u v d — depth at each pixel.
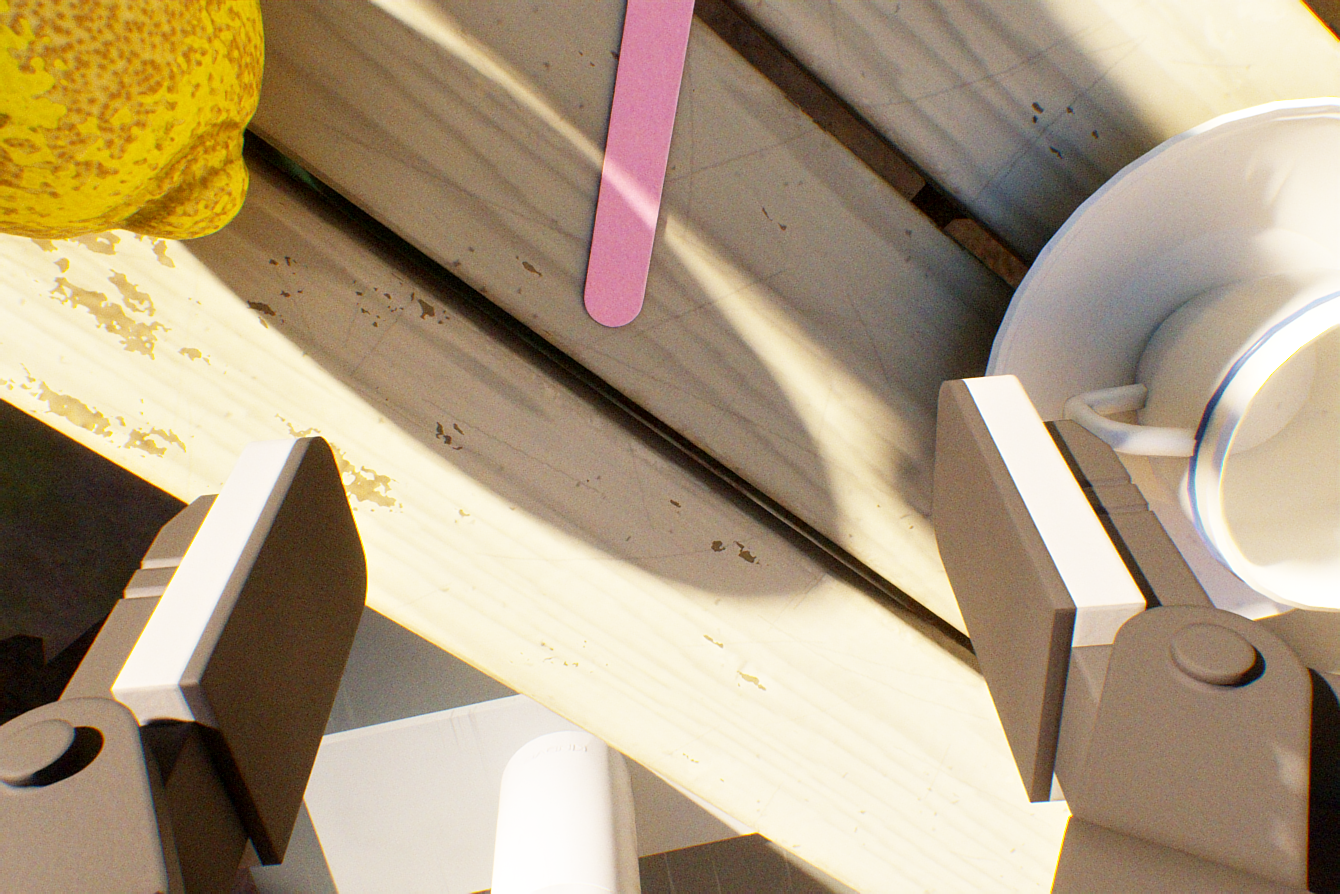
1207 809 0.066
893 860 0.304
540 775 0.726
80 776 0.076
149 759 0.079
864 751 0.289
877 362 0.249
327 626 0.112
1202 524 0.214
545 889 0.632
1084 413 0.217
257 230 0.225
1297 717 0.071
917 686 0.283
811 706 0.282
